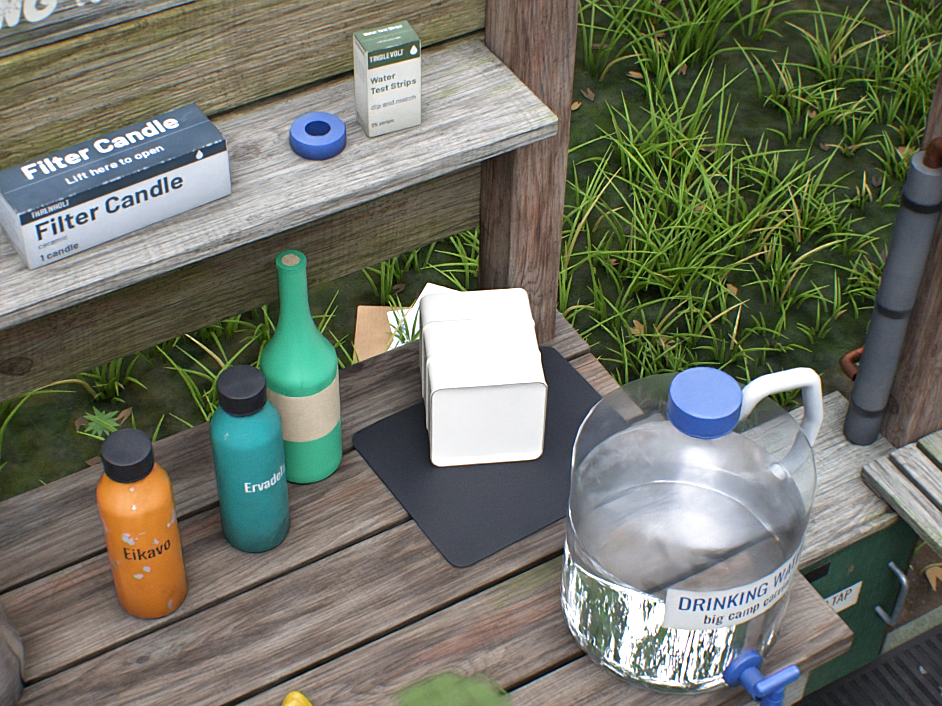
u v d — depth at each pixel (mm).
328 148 1605
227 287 1803
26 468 2929
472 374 1814
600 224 3411
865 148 3597
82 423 3006
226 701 1670
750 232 3281
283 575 1792
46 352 1730
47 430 2992
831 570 2239
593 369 2001
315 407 1784
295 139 1607
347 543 1815
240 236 1548
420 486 1866
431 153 1624
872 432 2258
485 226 1928
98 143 1522
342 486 1867
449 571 1787
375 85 1598
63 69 1526
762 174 3446
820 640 1731
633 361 3137
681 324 3209
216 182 1556
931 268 2079
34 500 1846
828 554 2161
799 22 3925
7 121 1530
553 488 1867
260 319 3200
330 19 1647
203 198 1559
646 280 3238
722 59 3819
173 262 1526
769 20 3930
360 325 3187
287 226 1571
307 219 1578
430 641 1723
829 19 3936
